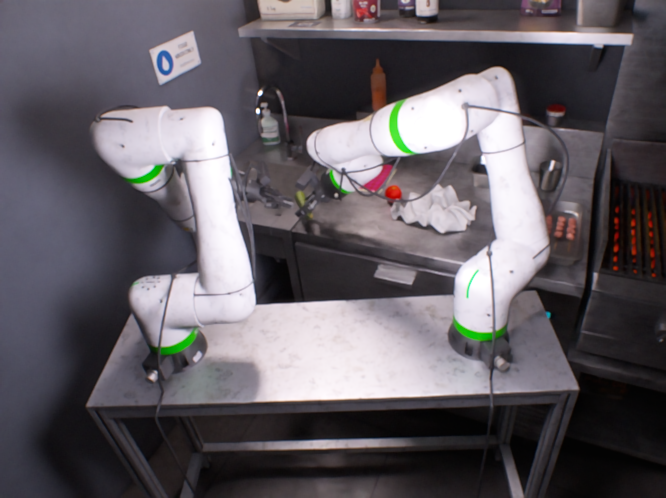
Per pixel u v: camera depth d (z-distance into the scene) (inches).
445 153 78.01
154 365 48.79
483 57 71.03
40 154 54.58
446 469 74.84
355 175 56.48
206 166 42.23
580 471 72.48
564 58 66.68
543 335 50.47
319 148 53.04
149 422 79.32
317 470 76.75
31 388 58.73
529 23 59.60
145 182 46.58
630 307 53.23
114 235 66.14
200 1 72.74
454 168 76.75
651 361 56.08
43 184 55.55
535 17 61.59
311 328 54.50
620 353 57.25
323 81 84.12
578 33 54.70
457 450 77.11
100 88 60.04
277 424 84.04
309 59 82.83
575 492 70.15
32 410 59.36
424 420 81.92
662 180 67.97
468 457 76.01
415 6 66.86
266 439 81.94
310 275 70.97
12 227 53.16
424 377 47.78
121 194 65.97
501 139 44.41
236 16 80.83
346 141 49.48
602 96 67.39
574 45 65.27
